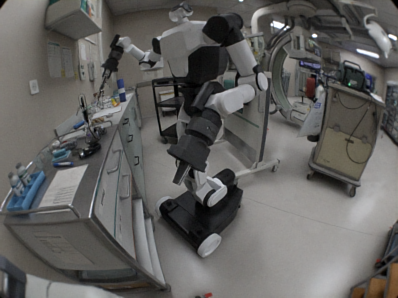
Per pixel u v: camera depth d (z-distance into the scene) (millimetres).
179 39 528
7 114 253
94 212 291
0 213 136
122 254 350
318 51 3002
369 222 768
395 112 1807
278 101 3035
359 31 1228
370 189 1111
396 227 388
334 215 1036
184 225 1030
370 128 829
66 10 372
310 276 646
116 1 1690
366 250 554
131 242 475
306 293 540
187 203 1240
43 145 557
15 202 231
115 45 708
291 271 739
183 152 374
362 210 932
